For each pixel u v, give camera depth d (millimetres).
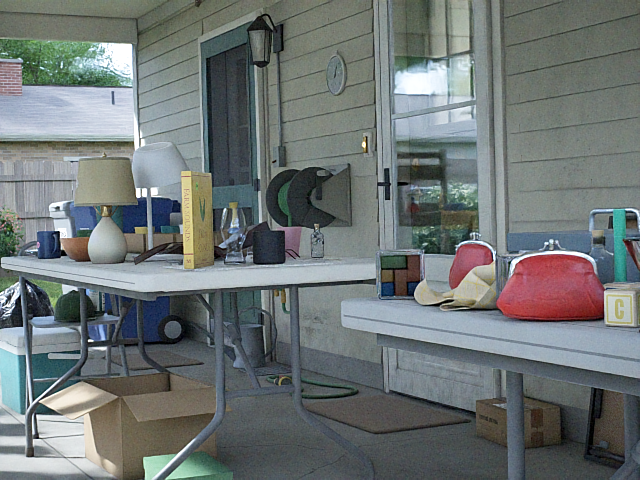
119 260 3301
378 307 1574
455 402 4753
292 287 2986
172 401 3676
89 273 3020
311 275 2799
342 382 5672
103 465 3857
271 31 6300
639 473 1704
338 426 4509
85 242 3467
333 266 2828
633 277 1525
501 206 4432
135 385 4143
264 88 6513
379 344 1650
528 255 1288
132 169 3455
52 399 3930
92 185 3241
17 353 4984
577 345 1181
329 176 5575
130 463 3682
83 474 3790
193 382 3989
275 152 6312
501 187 4427
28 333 4655
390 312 1540
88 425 4002
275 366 6305
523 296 1276
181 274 2647
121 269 2903
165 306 7631
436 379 4884
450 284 1777
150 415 3568
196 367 6395
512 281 1286
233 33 6817
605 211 1706
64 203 8025
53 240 3875
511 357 1353
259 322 6614
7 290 8226
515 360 1346
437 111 4809
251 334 6289
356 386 5529
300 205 5505
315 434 4360
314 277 2802
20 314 8040
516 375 1601
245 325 6448
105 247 3271
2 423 4795
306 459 3922
